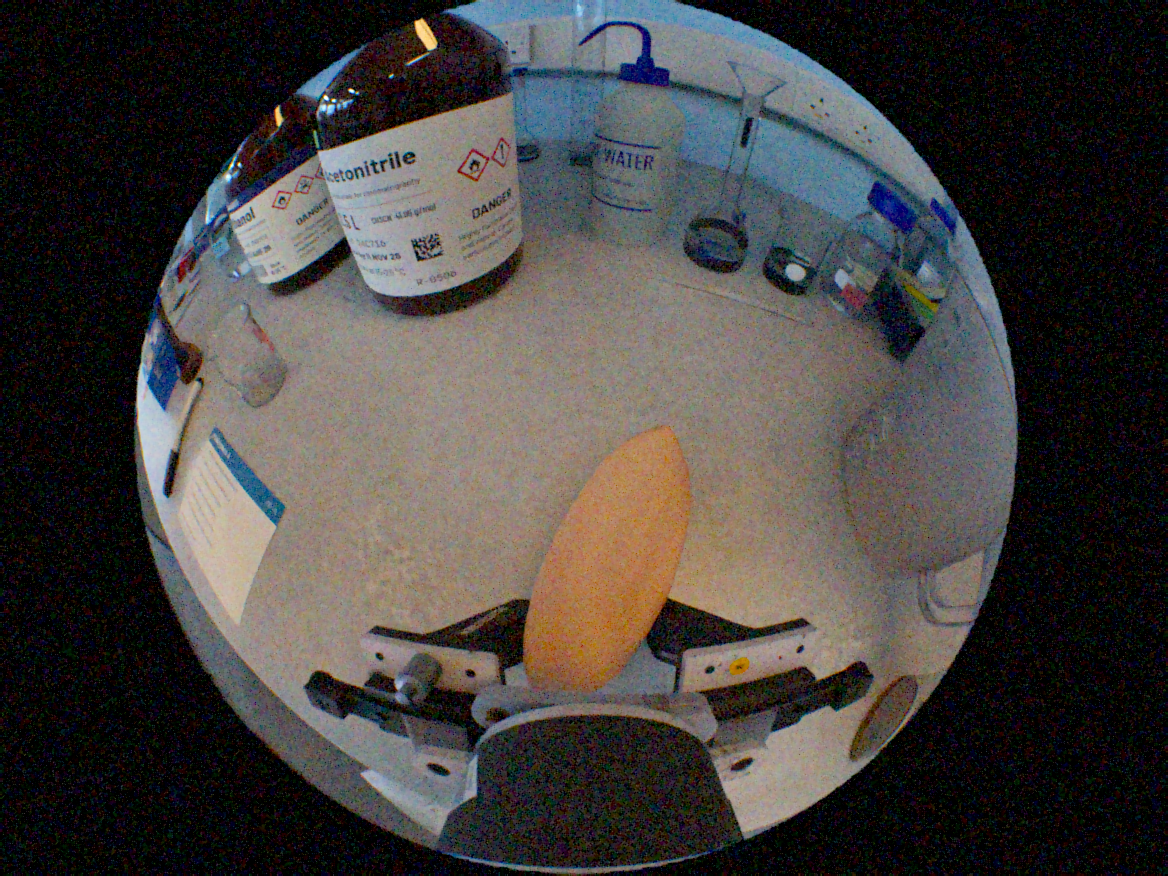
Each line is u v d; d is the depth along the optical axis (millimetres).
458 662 83
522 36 258
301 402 221
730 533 185
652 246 305
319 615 154
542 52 292
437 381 229
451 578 172
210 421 212
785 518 188
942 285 252
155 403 224
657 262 293
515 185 218
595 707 58
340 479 195
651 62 161
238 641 131
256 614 146
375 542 177
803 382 236
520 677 149
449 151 153
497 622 128
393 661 83
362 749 116
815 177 375
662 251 302
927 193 216
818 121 253
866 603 159
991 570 120
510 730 54
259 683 696
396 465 200
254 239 207
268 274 249
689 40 222
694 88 329
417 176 157
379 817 464
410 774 113
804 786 96
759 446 210
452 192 177
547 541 183
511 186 212
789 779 105
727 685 80
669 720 56
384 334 250
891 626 148
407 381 229
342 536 178
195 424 209
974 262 183
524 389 226
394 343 245
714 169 430
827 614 159
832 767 98
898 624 147
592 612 131
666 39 232
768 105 277
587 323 254
